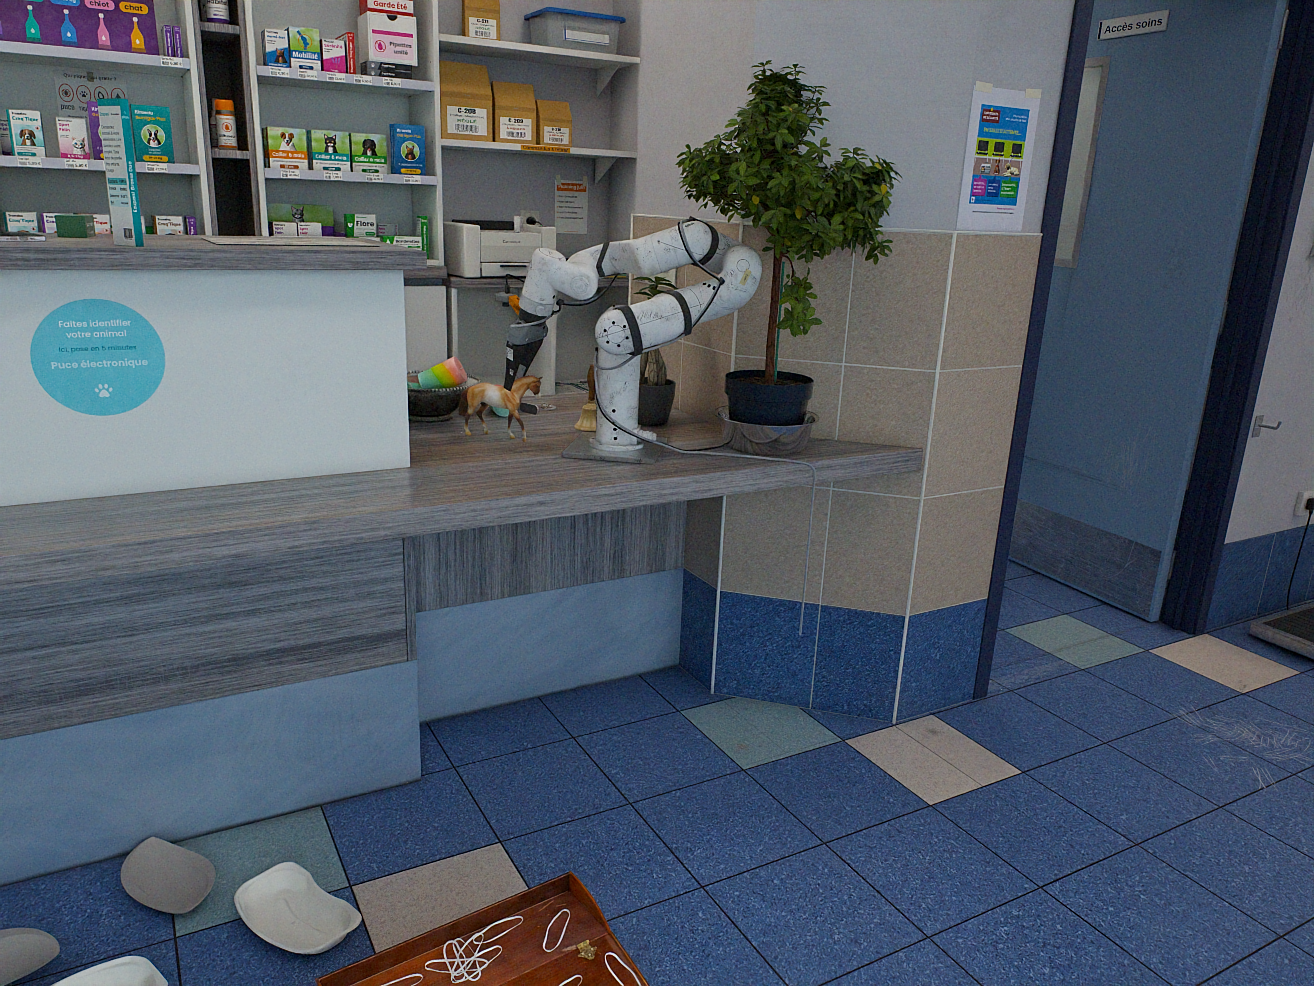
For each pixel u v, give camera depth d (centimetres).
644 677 274.8
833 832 210.0
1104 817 219.2
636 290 279.9
